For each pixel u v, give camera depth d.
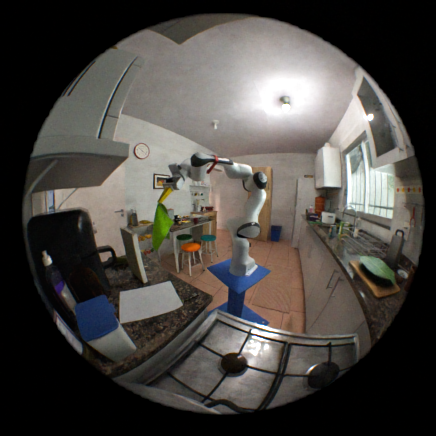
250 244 2.851
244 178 0.782
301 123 1.444
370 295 0.171
